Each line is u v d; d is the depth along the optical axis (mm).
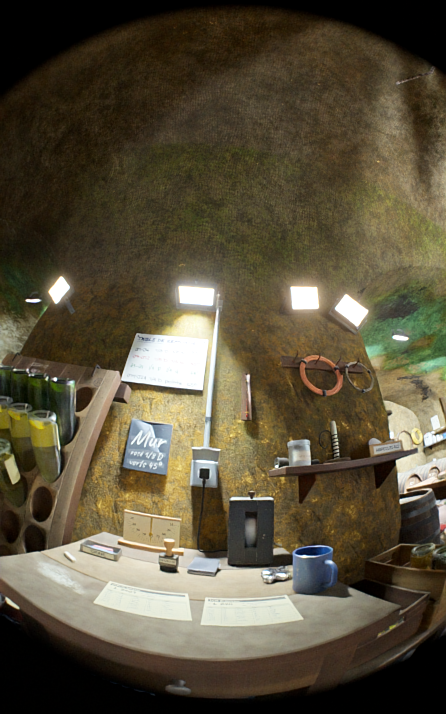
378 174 1037
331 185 1144
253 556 393
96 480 610
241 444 784
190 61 398
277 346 1086
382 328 2198
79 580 148
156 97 657
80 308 1056
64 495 372
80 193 1054
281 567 329
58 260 1142
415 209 1161
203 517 610
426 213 1151
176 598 193
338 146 939
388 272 1406
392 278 1499
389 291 1645
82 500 549
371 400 973
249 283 1268
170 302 1156
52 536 268
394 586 252
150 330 1028
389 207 1202
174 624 115
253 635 101
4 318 2220
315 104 696
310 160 1053
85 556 251
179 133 927
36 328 936
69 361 864
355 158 984
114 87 464
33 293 1806
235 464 738
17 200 916
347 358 1110
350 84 437
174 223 1208
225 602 197
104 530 506
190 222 1218
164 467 683
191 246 1229
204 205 1207
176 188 1148
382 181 1073
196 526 587
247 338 1087
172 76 508
